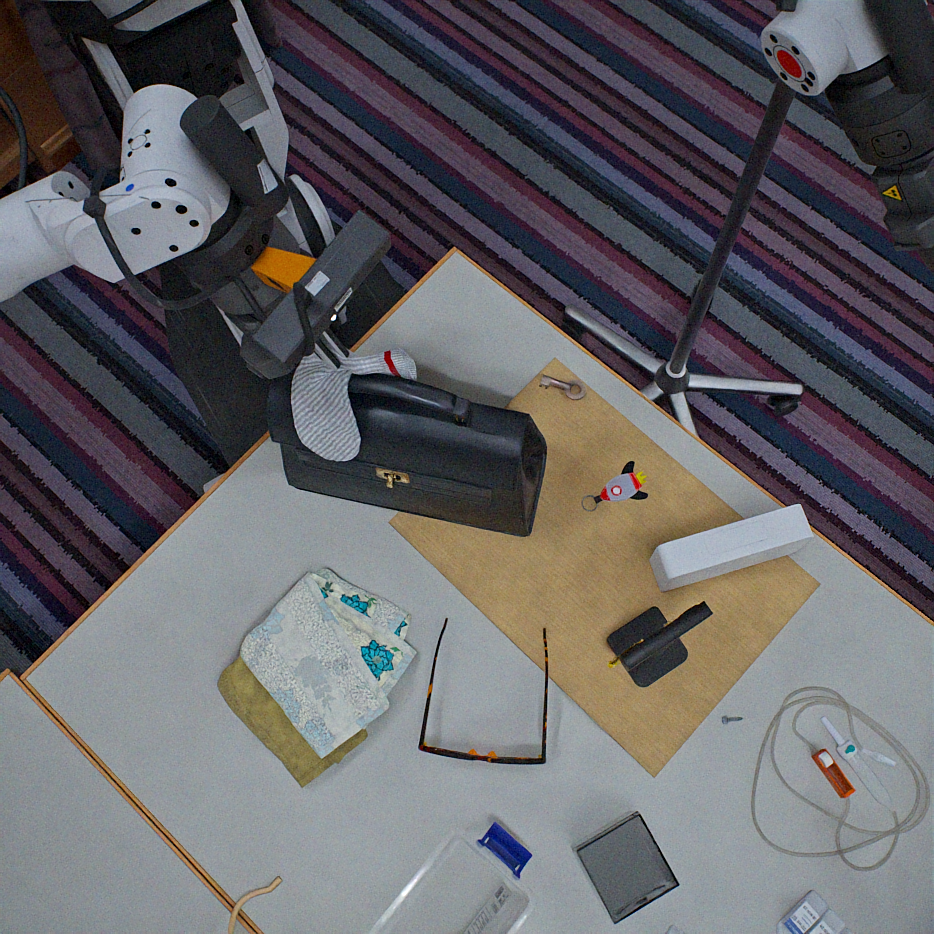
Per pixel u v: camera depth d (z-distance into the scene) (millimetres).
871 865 1056
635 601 1149
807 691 1115
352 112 2278
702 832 1070
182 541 1189
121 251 728
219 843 1079
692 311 1672
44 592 1933
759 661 1127
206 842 1079
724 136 2234
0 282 767
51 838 1084
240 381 1881
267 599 1164
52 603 1926
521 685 1125
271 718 1086
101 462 2017
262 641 1075
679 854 1064
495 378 1248
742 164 2208
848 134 813
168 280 1955
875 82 757
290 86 2306
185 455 2017
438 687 1127
